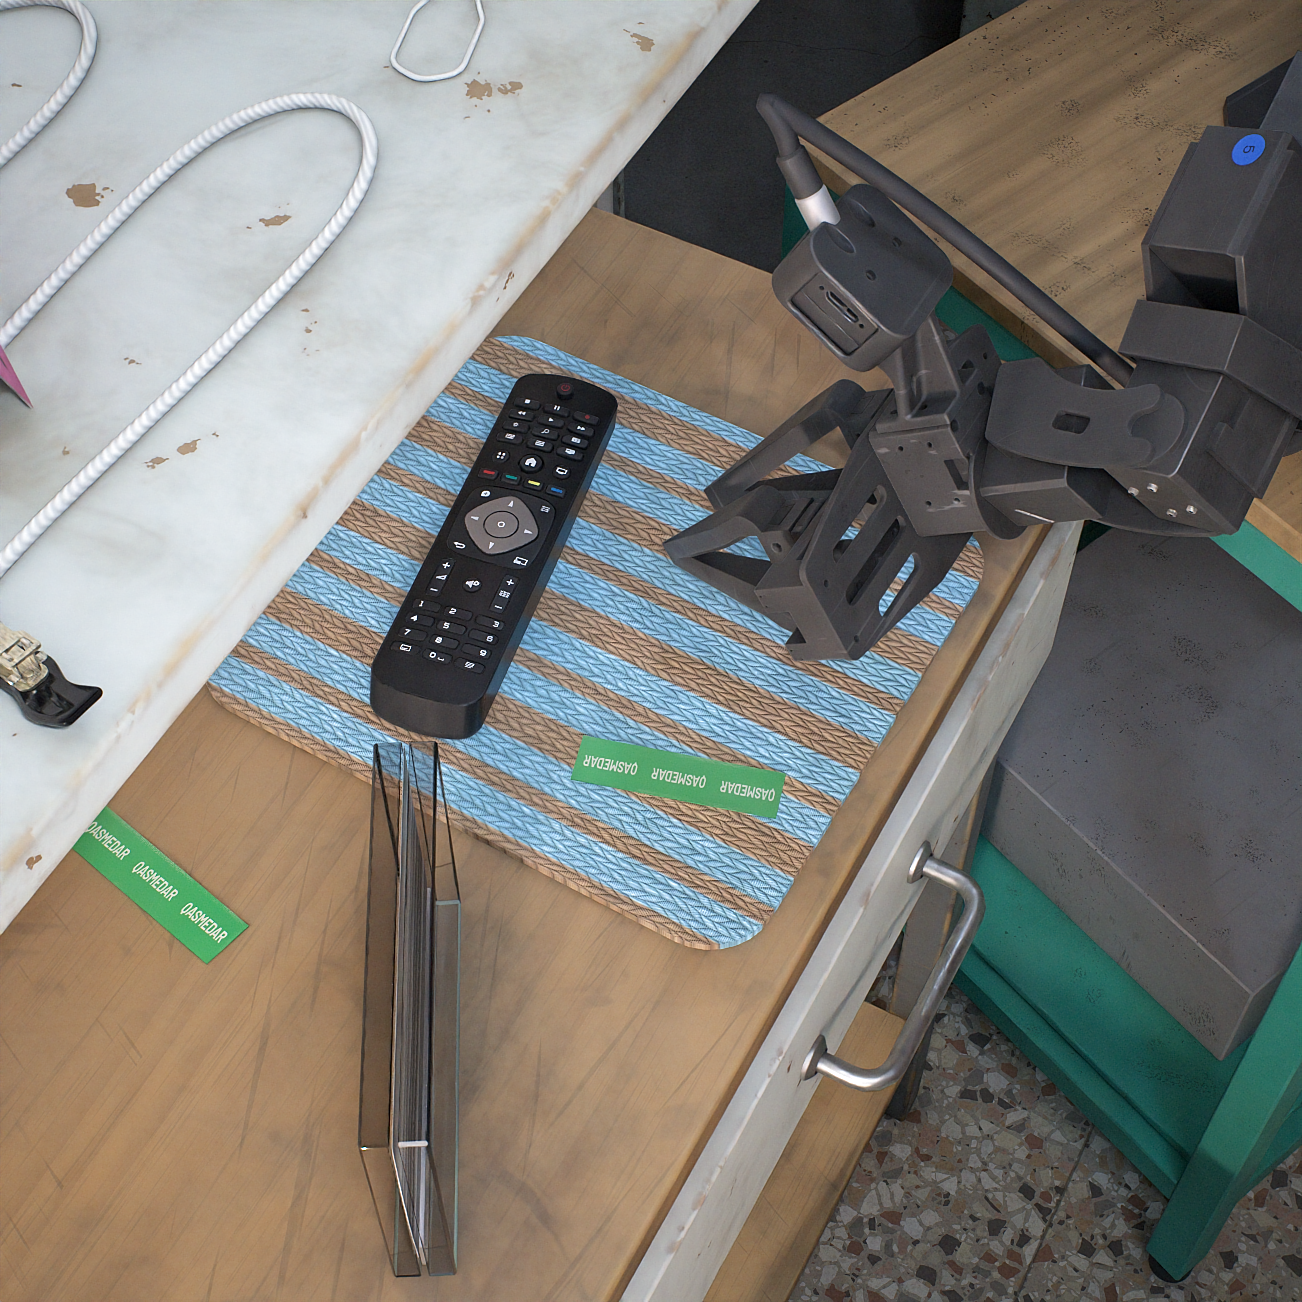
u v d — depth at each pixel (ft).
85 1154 2.575
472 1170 2.563
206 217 1.626
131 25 1.760
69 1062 2.645
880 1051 4.801
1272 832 4.790
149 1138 2.587
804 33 7.704
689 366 3.333
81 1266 2.494
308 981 2.710
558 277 3.447
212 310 1.568
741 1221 3.053
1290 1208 5.135
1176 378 2.265
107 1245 2.509
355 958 2.729
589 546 3.105
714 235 7.093
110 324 1.560
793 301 2.341
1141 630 5.119
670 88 1.752
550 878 2.798
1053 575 3.332
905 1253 5.069
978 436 2.424
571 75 1.723
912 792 3.043
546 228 1.640
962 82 3.834
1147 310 2.291
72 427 1.501
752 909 2.756
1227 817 4.813
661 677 2.969
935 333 2.355
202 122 1.690
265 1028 2.672
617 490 3.167
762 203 7.184
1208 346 2.224
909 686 2.961
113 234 1.615
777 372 3.325
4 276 1.589
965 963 5.024
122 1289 2.478
